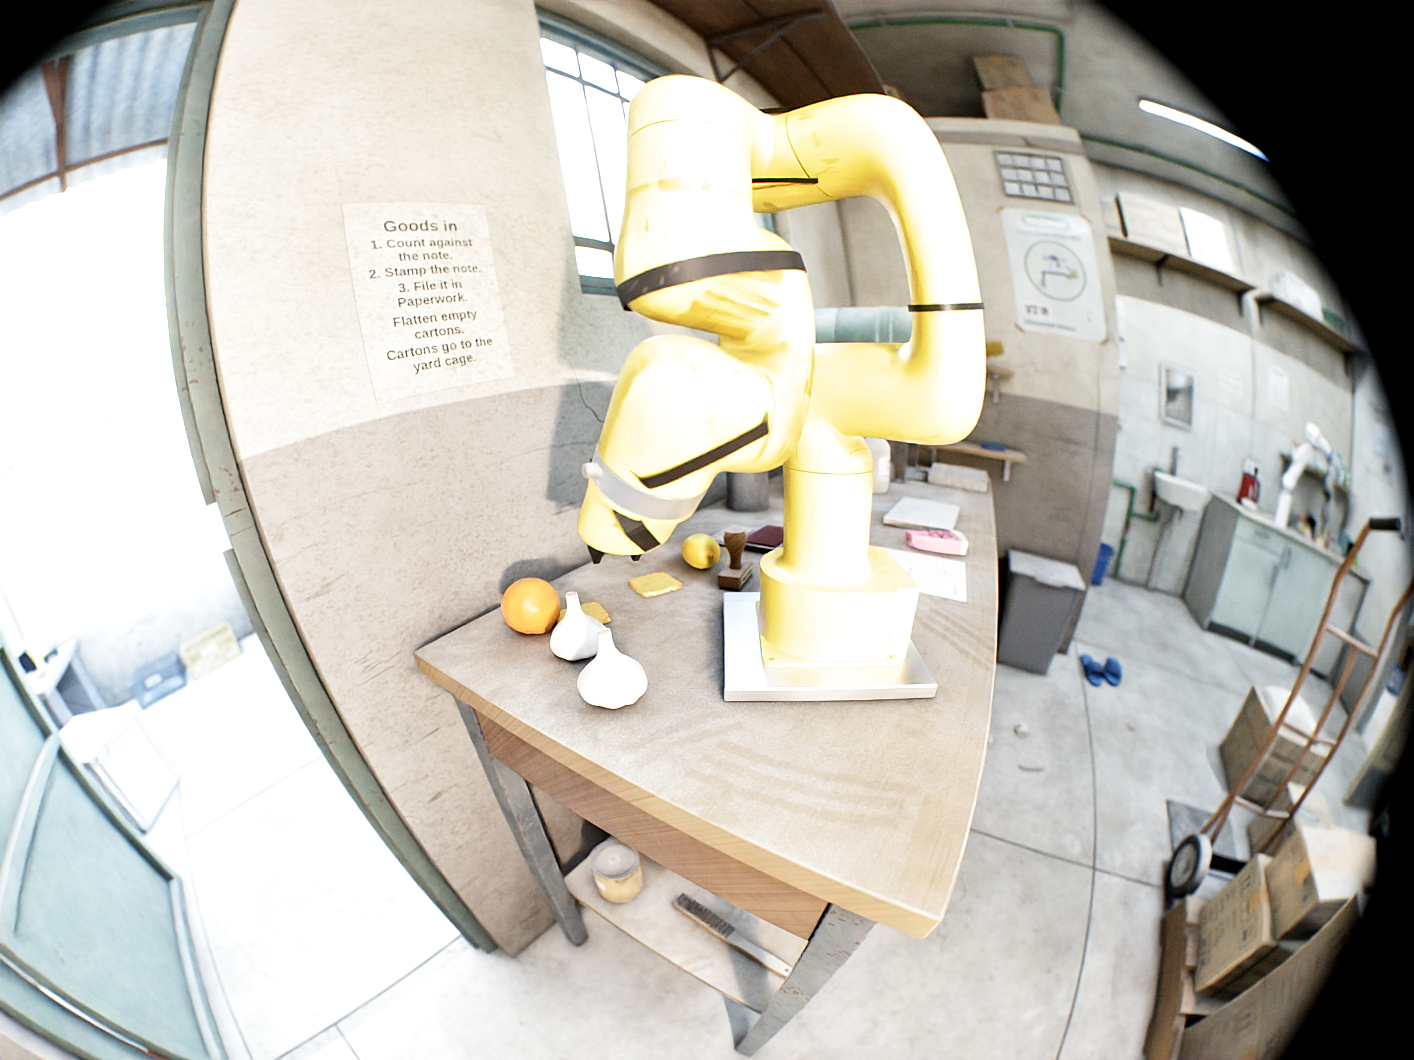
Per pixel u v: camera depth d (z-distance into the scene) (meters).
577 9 0.316
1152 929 0.433
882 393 0.263
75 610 1.788
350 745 0.586
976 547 0.630
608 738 0.377
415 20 0.195
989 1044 0.458
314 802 1.411
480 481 0.584
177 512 2.265
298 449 0.403
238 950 0.845
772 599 0.409
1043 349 1.076
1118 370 0.866
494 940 0.903
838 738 0.335
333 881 1.111
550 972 0.872
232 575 0.448
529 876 0.868
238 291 0.290
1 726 0.451
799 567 0.392
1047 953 0.575
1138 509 1.709
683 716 0.389
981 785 1.097
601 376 0.683
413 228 0.392
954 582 0.528
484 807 0.732
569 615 0.466
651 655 0.480
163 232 0.229
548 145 0.453
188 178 0.197
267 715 1.933
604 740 0.375
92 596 1.881
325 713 0.549
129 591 2.101
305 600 0.453
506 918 0.847
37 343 1.340
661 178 0.174
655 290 0.206
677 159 0.166
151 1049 0.337
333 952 0.896
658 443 0.240
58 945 0.305
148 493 2.064
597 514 0.309
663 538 0.338
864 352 0.269
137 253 1.728
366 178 0.321
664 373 0.215
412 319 0.443
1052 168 0.552
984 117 0.666
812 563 0.380
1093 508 1.198
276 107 0.189
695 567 0.658
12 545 1.305
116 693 2.103
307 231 0.310
